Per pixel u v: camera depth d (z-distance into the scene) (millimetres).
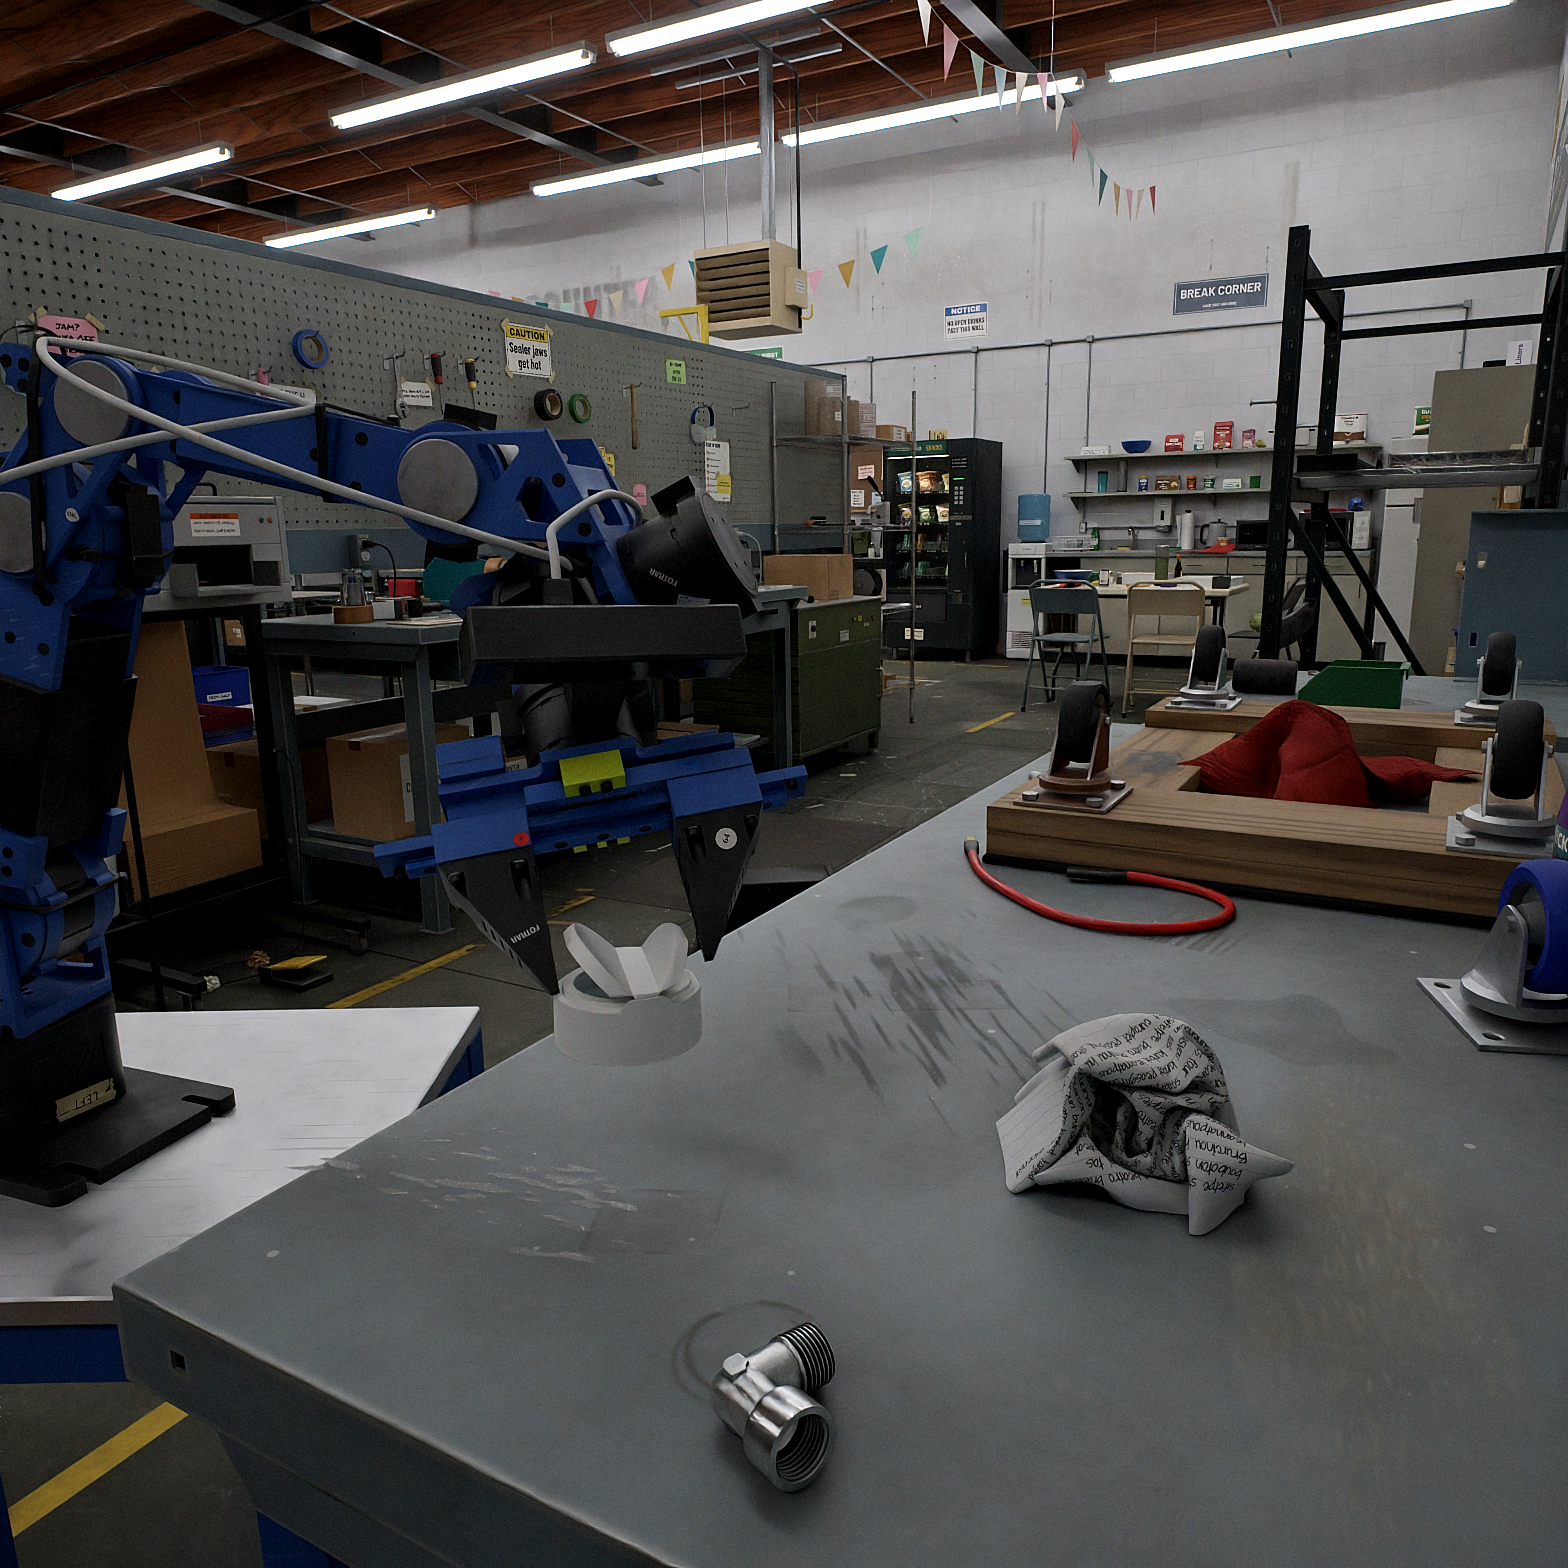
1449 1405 393
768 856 4162
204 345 3349
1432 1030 680
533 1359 422
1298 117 8616
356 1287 464
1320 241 8702
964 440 9466
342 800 3613
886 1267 471
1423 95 8221
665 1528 350
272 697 3597
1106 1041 528
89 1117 721
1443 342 8448
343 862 4199
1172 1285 457
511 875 522
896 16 8338
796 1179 536
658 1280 466
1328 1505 354
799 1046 673
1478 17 7985
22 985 710
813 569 5639
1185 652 9173
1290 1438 380
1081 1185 527
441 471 563
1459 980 742
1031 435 10036
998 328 9995
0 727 636
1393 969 772
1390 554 8212
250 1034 861
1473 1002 687
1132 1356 419
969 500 9544
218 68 9133
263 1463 465
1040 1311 443
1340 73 8435
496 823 529
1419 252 8413
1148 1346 424
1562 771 1356
